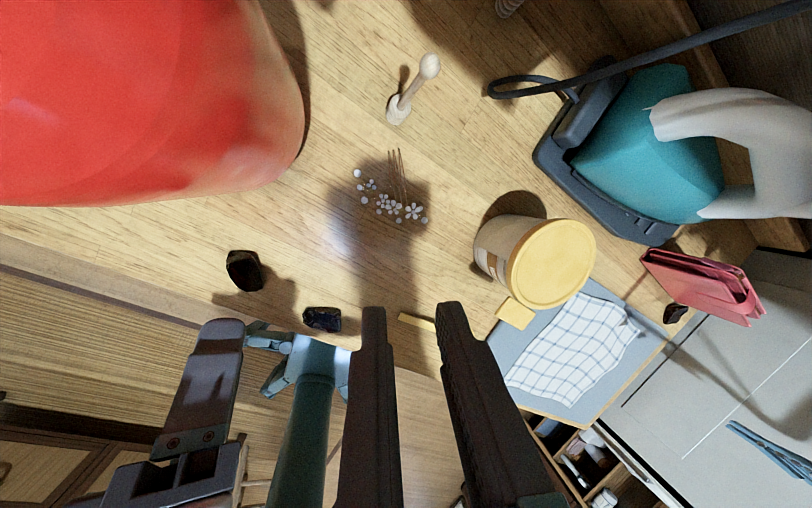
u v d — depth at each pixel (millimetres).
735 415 379
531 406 413
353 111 220
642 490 1400
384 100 222
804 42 200
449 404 95
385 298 292
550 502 55
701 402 411
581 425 485
